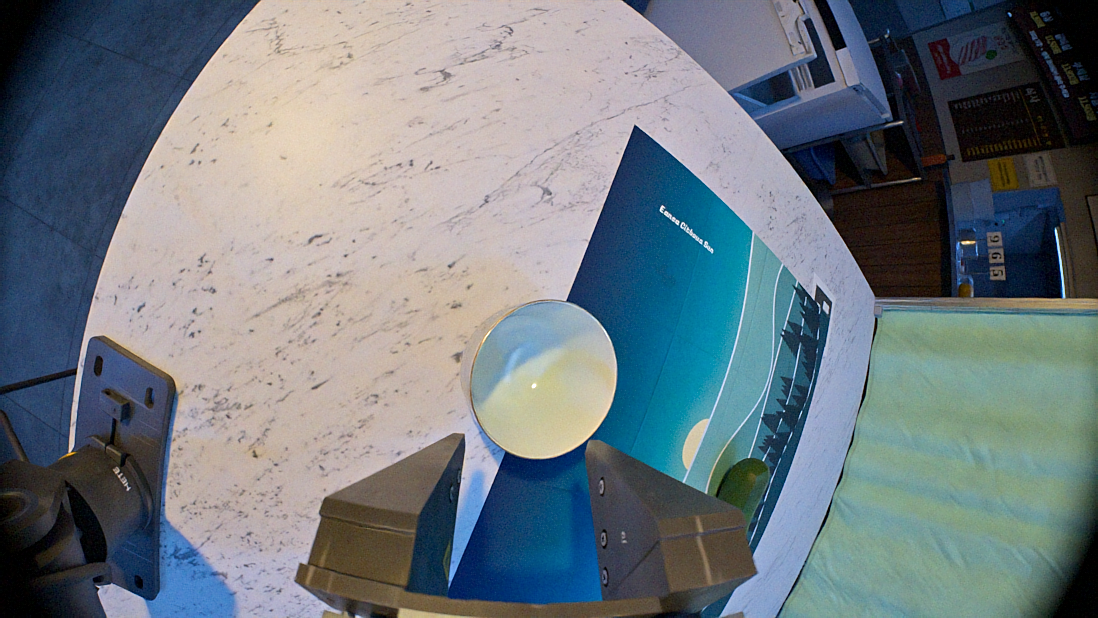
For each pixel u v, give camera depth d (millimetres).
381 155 212
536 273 260
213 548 155
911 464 438
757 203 379
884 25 1969
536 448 201
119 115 546
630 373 297
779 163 408
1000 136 808
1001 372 328
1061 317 237
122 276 134
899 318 567
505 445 189
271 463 182
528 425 225
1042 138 600
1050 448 207
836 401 506
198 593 142
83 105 461
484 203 243
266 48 168
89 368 114
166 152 143
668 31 1057
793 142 1411
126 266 135
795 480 451
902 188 1351
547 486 266
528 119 255
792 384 421
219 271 169
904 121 1017
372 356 213
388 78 210
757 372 379
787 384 414
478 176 241
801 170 1705
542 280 262
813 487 490
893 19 1846
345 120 200
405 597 58
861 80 769
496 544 248
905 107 1061
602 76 284
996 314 361
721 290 346
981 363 367
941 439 398
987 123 870
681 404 324
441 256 232
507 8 244
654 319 307
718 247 344
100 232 559
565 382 242
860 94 850
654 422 310
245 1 696
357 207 207
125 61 518
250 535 170
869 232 1506
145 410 135
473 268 241
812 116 1077
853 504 505
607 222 285
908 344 526
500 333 236
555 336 241
